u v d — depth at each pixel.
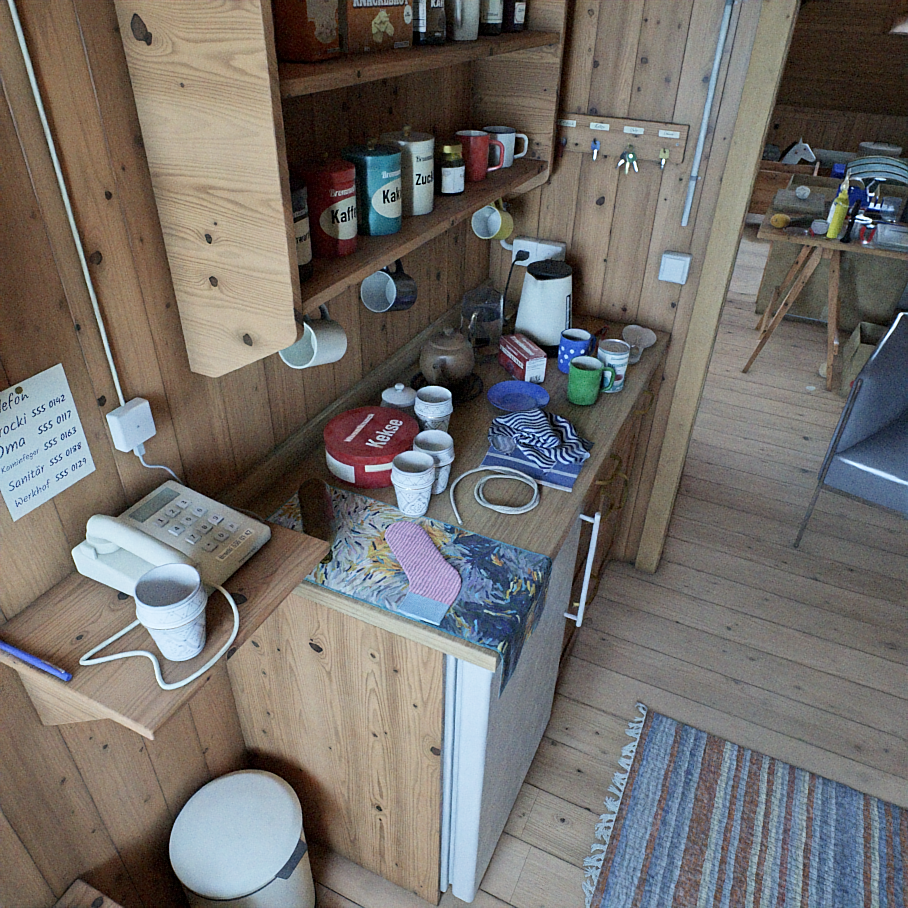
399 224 1.287
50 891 1.167
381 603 1.160
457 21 1.345
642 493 2.393
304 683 1.360
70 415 0.959
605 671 2.174
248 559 1.065
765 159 6.252
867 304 4.139
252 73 0.831
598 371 1.659
